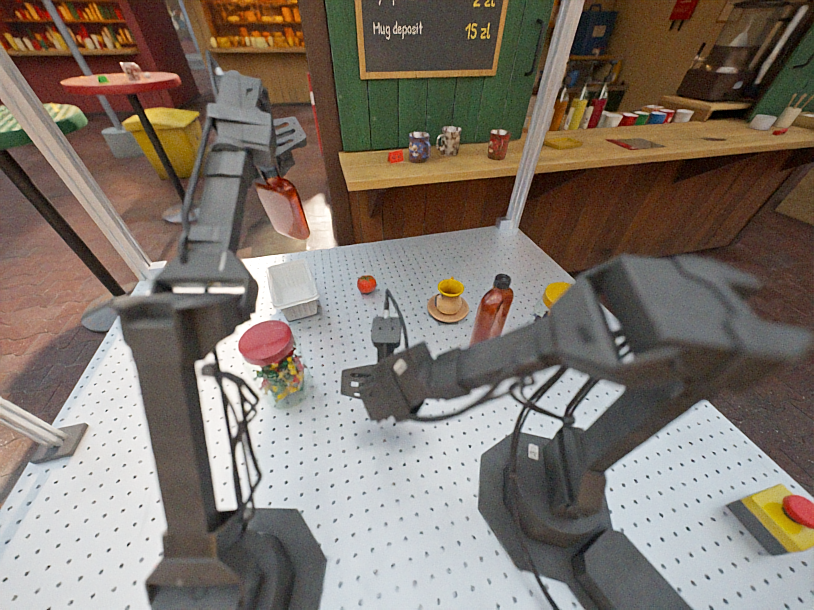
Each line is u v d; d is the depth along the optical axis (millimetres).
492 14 1056
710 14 2365
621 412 305
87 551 444
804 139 1435
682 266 222
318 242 2508
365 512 487
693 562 438
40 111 637
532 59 1191
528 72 1195
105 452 546
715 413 607
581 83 3348
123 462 534
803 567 434
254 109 377
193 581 300
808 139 1436
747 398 1471
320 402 621
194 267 315
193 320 269
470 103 1241
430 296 865
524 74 1219
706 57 1758
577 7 741
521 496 432
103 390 639
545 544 445
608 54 3213
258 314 808
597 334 212
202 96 7543
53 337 1737
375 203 1272
